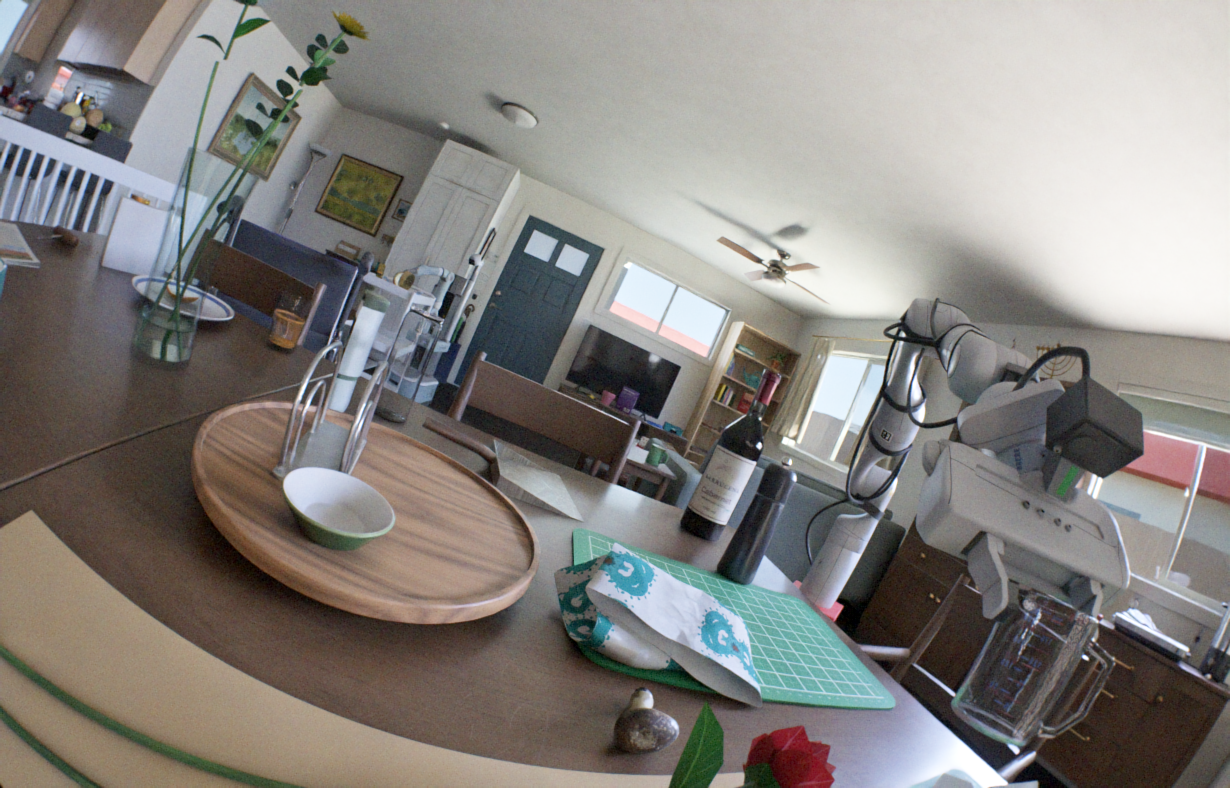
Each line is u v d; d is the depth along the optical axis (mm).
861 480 901
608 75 2321
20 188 440
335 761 126
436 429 590
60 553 95
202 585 168
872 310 4088
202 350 444
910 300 3369
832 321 5031
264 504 234
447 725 185
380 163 4548
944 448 274
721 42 1679
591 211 5064
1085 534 194
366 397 304
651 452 2417
